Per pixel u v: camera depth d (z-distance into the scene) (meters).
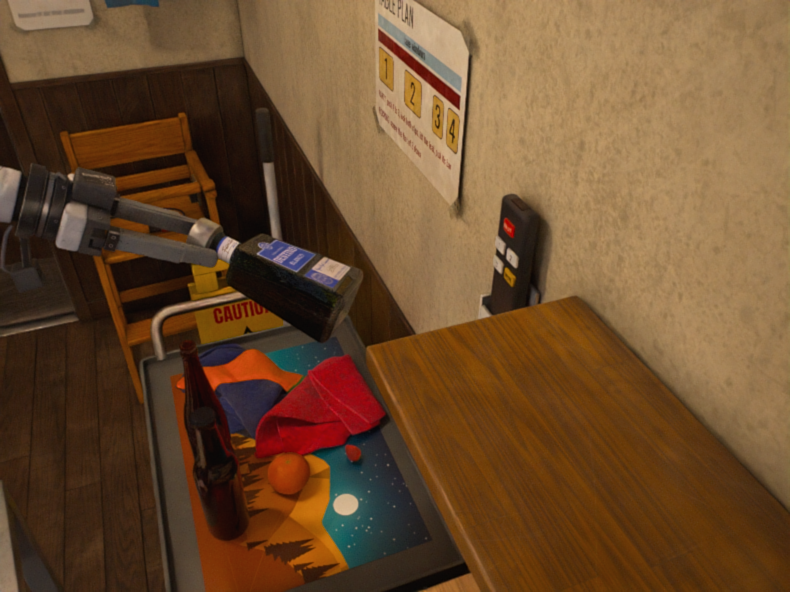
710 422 0.498
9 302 2.496
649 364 0.551
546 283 0.680
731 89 0.416
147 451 2.094
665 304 0.517
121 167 2.292
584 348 0.562
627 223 0.539
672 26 0.450
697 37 0.432
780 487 0.449
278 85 1.781
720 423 0.489
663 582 0.400
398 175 1.034
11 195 0.606
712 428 0.498
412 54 0.866
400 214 1.066
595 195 0.571
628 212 0.535
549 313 0.599
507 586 0.397
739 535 0.425
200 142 2.338
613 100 0.522
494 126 0.712
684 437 0.487
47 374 2.362
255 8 1.851
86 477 2.017
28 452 2.091
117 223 2.162
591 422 0.498
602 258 0.581
